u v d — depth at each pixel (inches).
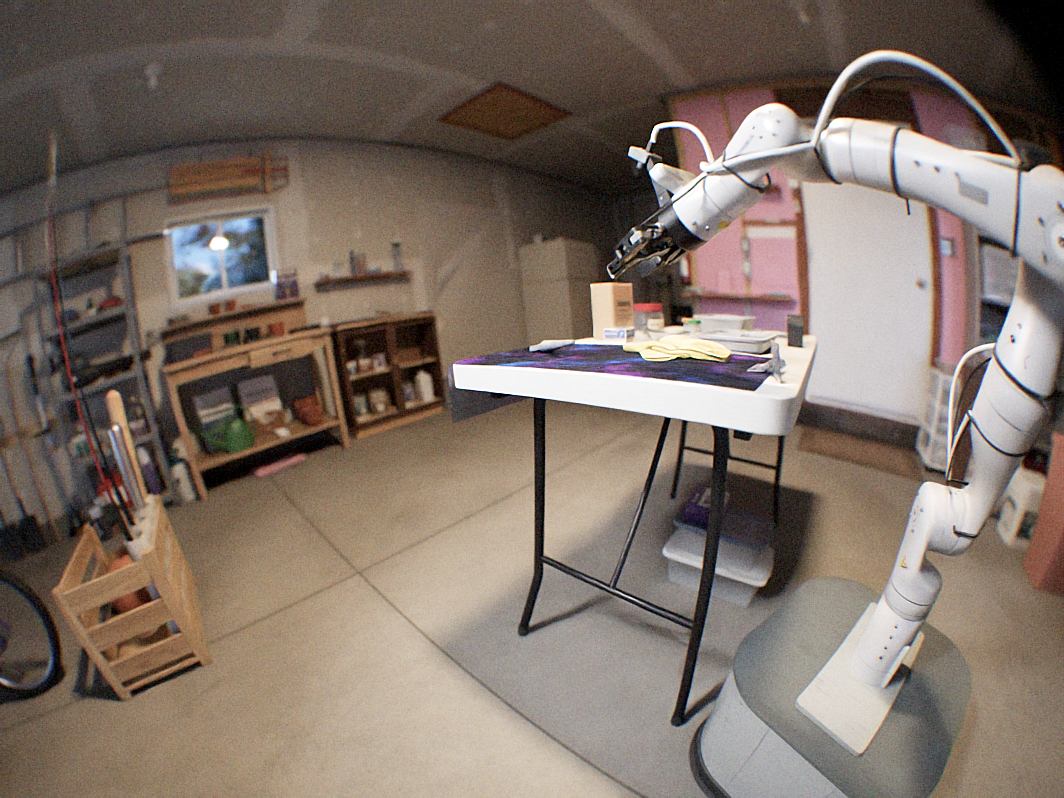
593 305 39.10
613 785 23.40
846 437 78.18
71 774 17.73
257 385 101.84
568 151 134.45
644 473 75.61
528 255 161.78
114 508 30.37
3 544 54.80
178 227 80.89
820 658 17.93
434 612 46.15
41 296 55.58
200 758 25.40
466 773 26.33
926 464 52.99
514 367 25.21
